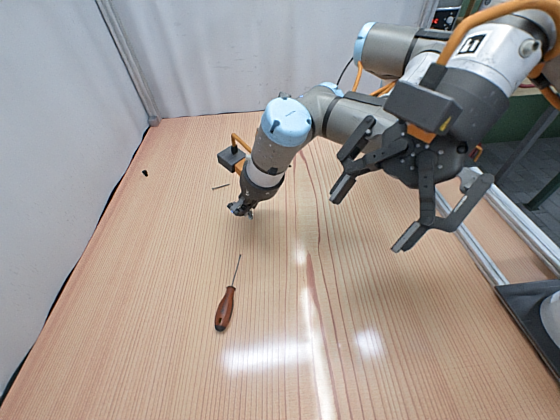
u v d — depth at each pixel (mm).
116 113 719
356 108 326
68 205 512
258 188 409
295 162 734
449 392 355
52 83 510
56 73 519
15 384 378
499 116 214
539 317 395
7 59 426
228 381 372
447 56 171
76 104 566
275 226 571
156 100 902
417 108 173
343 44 832
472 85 202
